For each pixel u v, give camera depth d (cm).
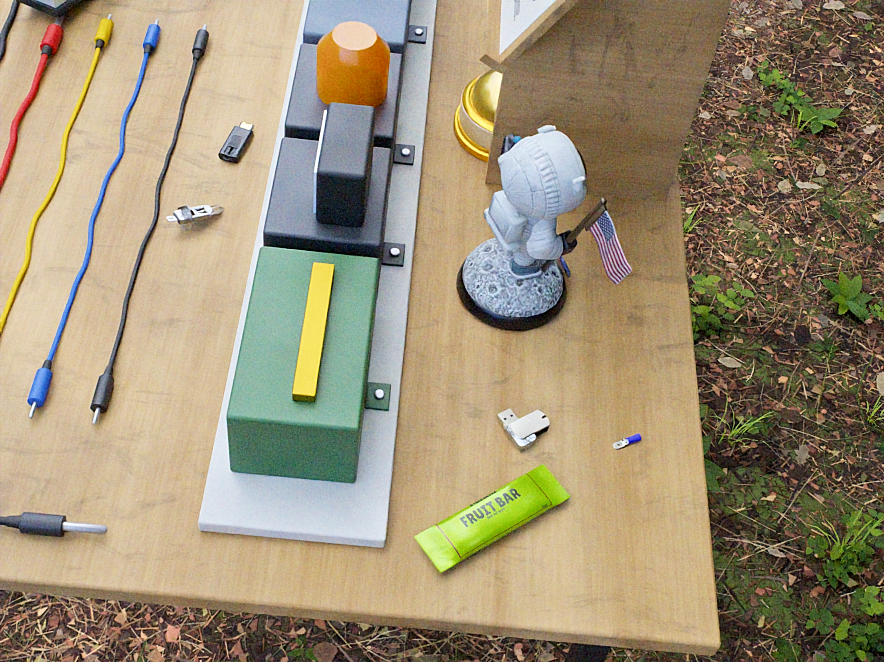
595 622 85.4
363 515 87.5
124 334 96.9
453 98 117.6
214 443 90.2
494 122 106.0
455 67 120.4
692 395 98.3
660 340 101.5
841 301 207.7
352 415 84.2
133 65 116.4
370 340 88.9
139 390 93.8
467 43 122.9
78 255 101.4
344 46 99.5
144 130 111.1
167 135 111.0
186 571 84.9
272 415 83.6
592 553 88.7
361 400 85.1
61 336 96.2
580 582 87.2
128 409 92.6
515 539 88.8
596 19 96.5
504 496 89.3
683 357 100.6
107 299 98.9
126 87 114.4
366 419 92.6
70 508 87.1
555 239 93.8
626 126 104.8
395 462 91.9
